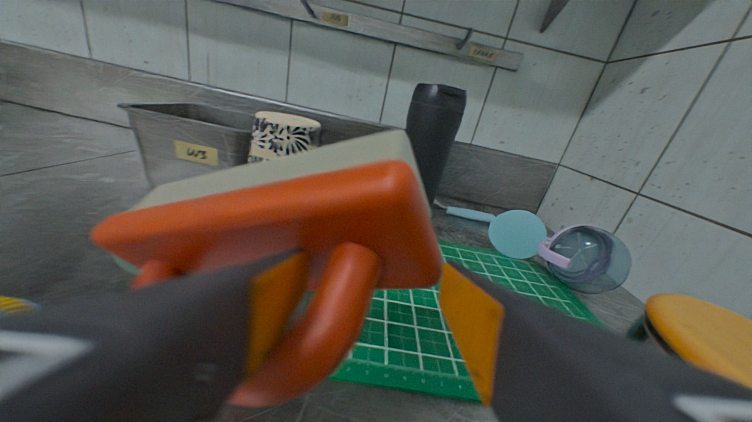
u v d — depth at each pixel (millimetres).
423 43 495
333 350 69
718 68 327
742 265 271
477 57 500
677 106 365
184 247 106
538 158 576
